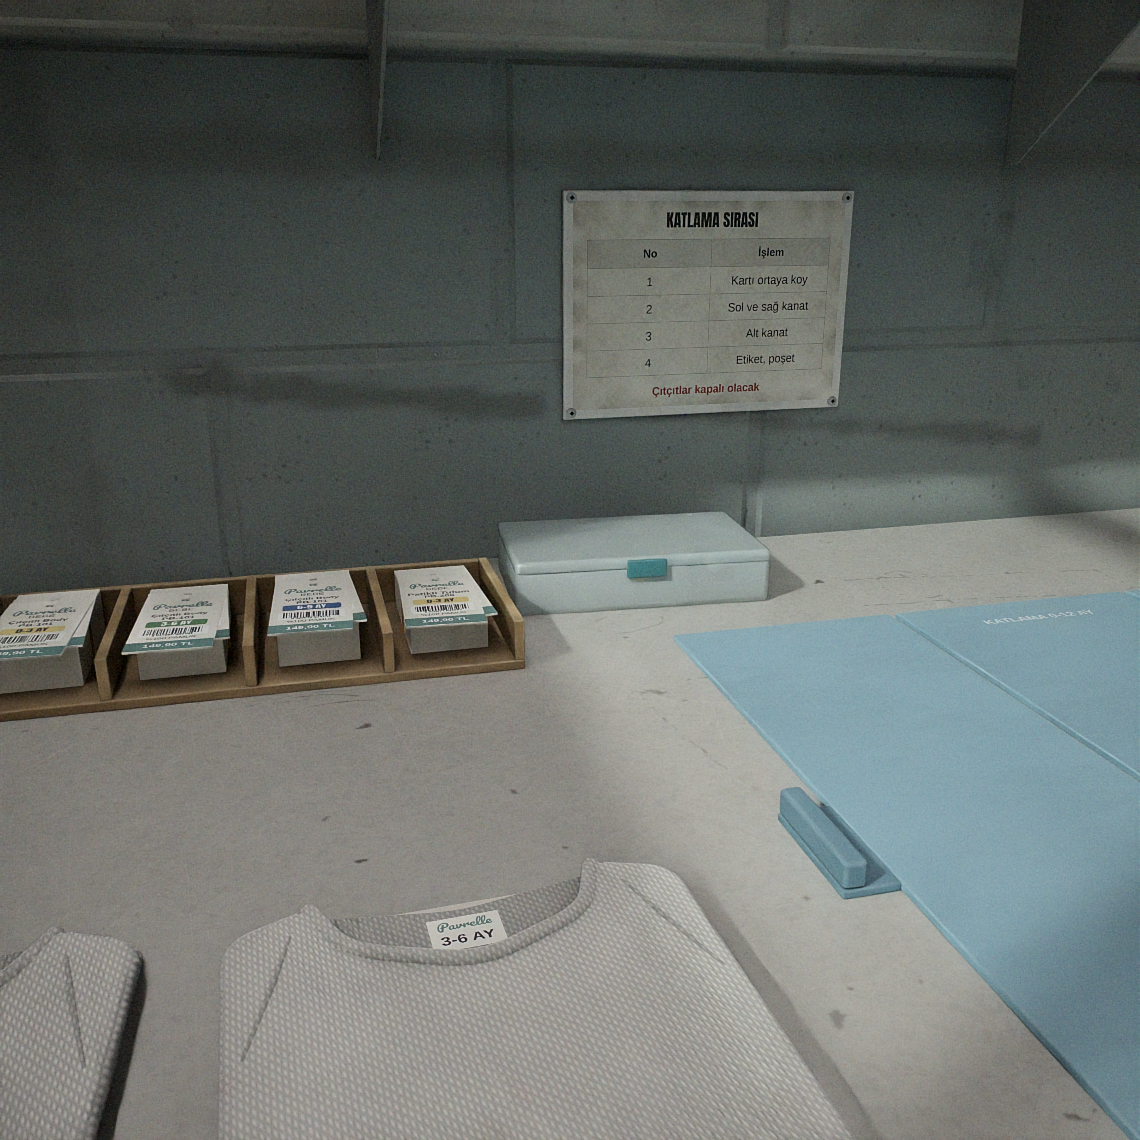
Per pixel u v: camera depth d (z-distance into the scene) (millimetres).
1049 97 797
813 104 803
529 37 742
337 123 729
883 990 375
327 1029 335
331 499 802
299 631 594
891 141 826
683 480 867
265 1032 334
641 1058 324
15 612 621
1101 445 955
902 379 888
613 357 817
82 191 704
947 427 912
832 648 651
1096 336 924
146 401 751
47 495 753
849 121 813
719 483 875
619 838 464
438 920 395
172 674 606
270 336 758
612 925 383
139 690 590
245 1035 333
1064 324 911
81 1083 315
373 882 434
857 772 510
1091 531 895
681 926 383
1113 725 555
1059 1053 343
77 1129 299
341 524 810
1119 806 481
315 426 784
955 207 854
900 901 423
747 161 803
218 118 710
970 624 688
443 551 835
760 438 875
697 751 538
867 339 873
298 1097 310
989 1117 323
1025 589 761
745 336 838
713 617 710
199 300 740
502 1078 317
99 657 572
